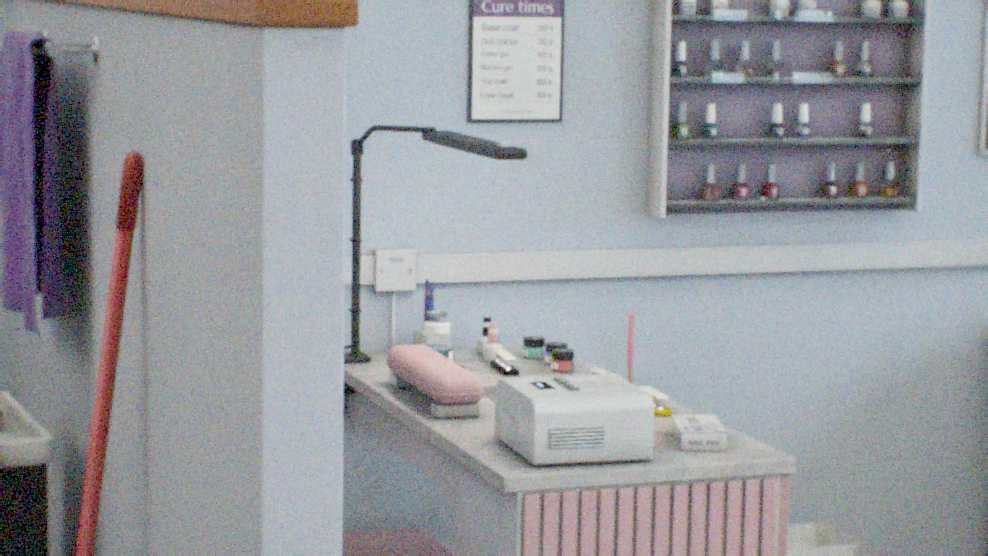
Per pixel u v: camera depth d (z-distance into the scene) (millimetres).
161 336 2656
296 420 2152
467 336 4445
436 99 4353
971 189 4789
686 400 4630
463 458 3478
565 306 4507
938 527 4882
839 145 4658
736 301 4636
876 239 4728
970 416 4869
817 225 4675
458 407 3725
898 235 4745
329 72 2114
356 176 4202
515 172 4430
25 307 3275
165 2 2512
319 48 2107
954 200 4779
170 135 2560
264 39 2089
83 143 3232
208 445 2397
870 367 4767
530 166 4439
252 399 2177
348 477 4343
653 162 4494
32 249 3184
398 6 4300
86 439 3292
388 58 4308
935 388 4829
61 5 3415
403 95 4329
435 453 3763
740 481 3426
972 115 4764
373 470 4359
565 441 3362
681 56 4463
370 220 4342
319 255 2136
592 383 3488
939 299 4801
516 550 3325
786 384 4704
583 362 4286
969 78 4749
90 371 3232
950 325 4819
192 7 2360
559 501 3334
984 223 4812
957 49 4729
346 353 4273
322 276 2140
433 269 4376
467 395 3702
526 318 4482
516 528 3322
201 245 2402
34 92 3423
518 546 3322
